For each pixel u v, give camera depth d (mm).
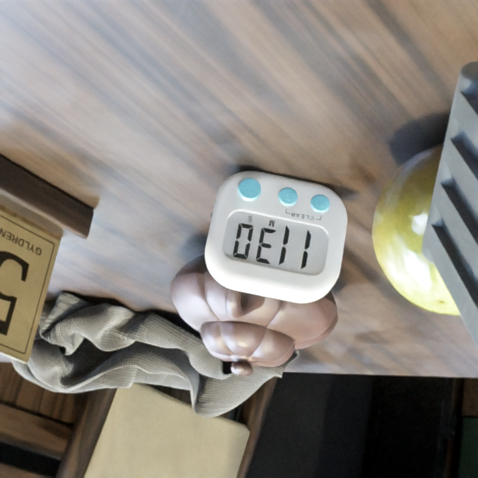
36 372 737
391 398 2623
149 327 712
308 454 2324
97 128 435
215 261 426
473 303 75
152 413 1344
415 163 365
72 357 756
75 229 523
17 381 1258
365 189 443
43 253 522
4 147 477
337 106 375
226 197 437
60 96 412
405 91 354
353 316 638
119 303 721
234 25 334
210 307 533
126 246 589
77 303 716
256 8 322
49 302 751
